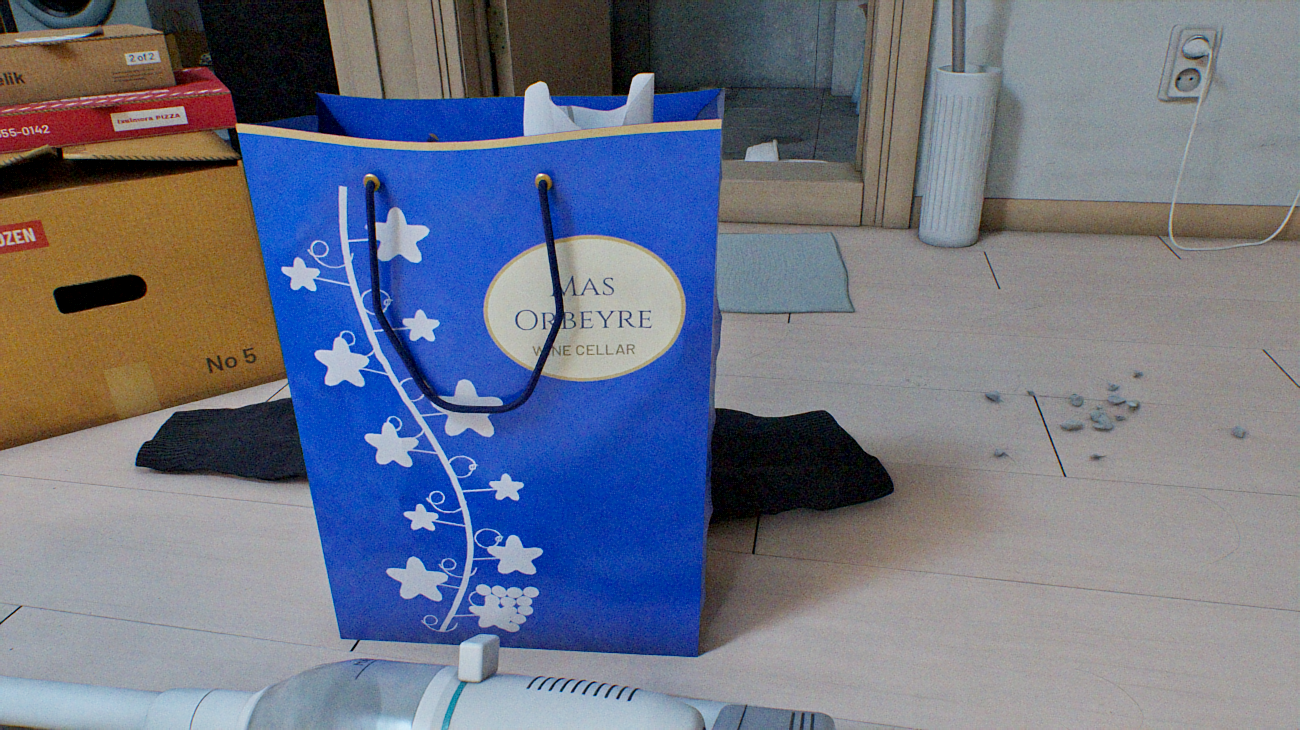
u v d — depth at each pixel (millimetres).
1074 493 913
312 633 759
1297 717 652
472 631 729
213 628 768
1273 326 1265
